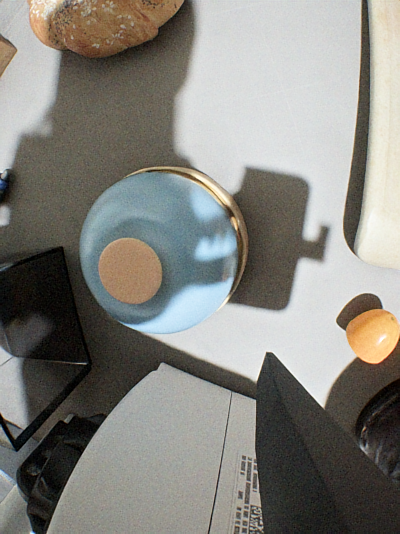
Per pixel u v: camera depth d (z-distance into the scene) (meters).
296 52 0.114
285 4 0.110
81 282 0.155
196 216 0.097
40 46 0.133
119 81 0.130
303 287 0.135
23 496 0.081
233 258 0.106
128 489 0.075
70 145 0.141
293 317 0.138
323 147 0.121
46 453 0.107
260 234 0.134
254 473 0.097
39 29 0.110
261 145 0.126
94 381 0.168
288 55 0.115
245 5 0.113
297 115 0.121
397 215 0.103
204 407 0.128
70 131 0.139
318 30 0.110
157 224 0.095
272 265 0.135
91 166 0.141
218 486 0.087
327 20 0.108
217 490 0.085
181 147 0.132
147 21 0.106
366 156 0.118
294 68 0.116
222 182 0.132
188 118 0.129
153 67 0.127
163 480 0.083
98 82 0.132
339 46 0.110
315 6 0.108
